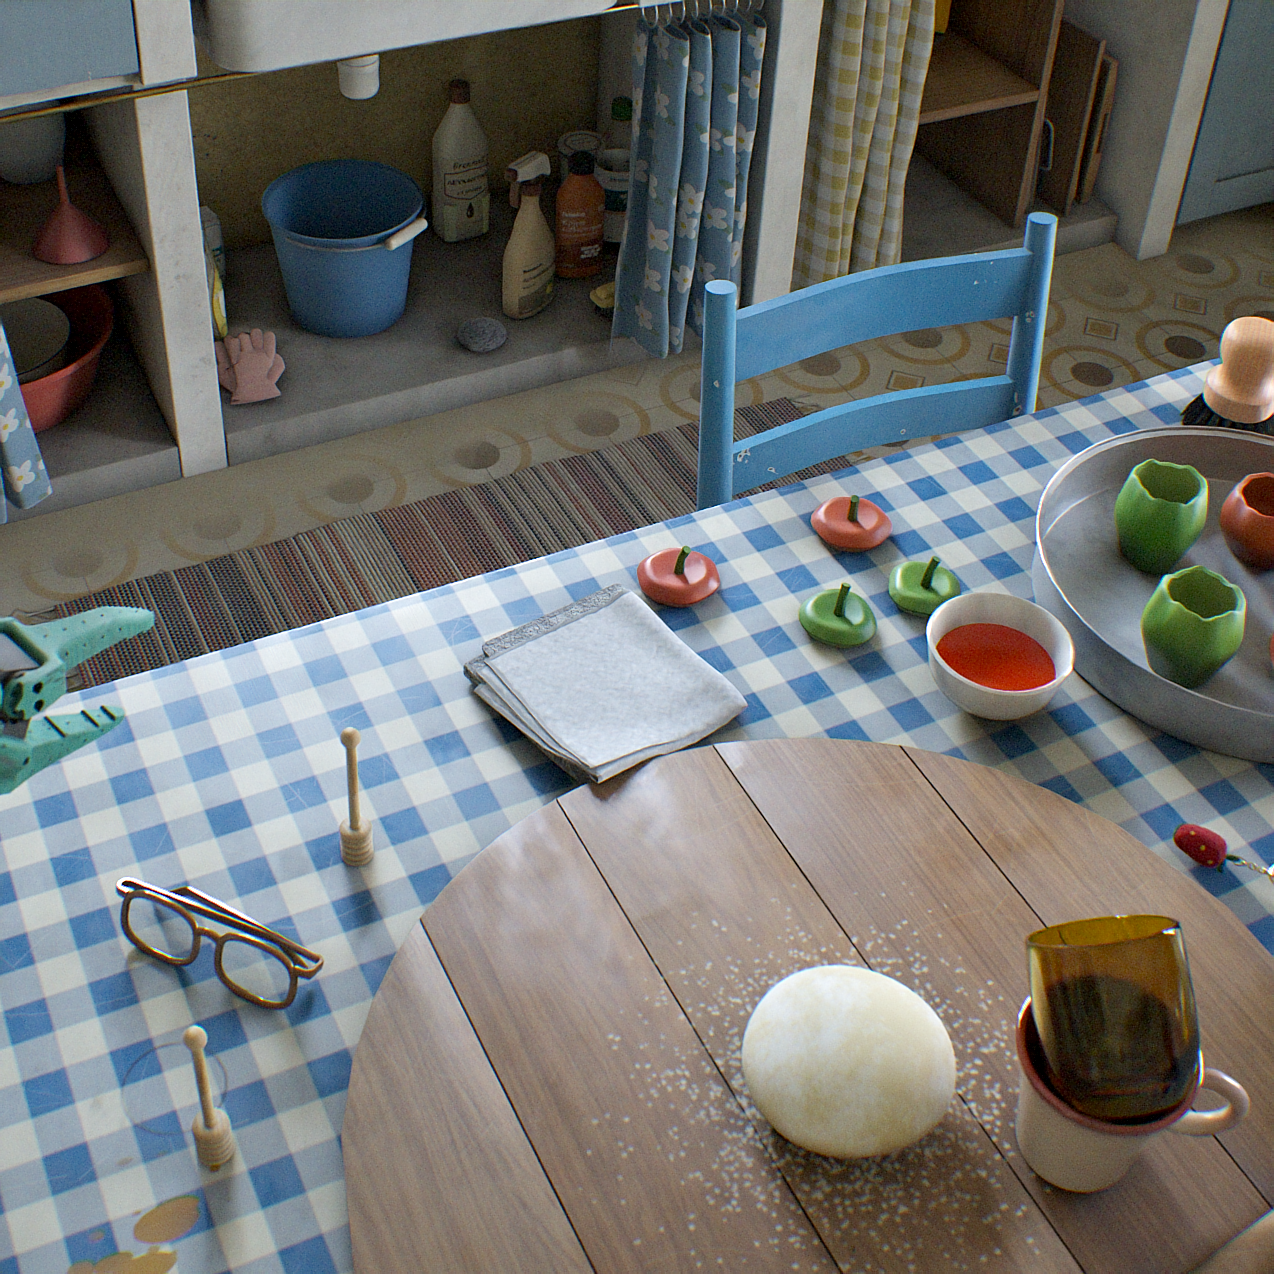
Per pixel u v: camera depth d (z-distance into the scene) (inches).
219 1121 35.90
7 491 95.75
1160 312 118.15
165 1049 38.41
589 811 43.01
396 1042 37.74
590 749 44.41
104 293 104.77
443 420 106.82
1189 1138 36.04
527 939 39.96
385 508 100.15
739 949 39.84
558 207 112.36
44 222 96.94
